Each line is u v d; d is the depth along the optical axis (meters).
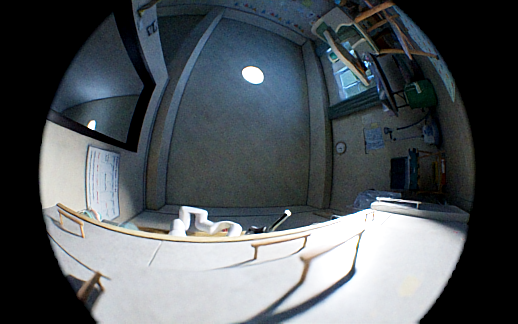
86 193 0.337
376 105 1.601
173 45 1.736
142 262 0.128
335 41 0.411
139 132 1.102
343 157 2.534
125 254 0.122
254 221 1.763
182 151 2.071
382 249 0.126
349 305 0.054
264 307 0.070
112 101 1.102
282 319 0.056
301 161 3.092
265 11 1.956
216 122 2.303
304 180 3.131
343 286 0.081
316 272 0.115
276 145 2.811
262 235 0.329
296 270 0.123
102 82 0.624
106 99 1.015
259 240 0.306
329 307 0.060
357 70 0.483
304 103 3.188
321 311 0.058
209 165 2.269
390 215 0.454
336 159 2.720
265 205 2.709
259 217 1.972
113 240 0.134
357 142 2.187
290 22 2.324
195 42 1.572
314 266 0.127
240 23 2.384
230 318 0.055
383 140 1.495
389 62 1.015
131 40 0.311
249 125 2.565
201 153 2.209
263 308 0.068
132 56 0.501
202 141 2.211
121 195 0.843
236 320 0.054
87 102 0.717
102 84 0.660
